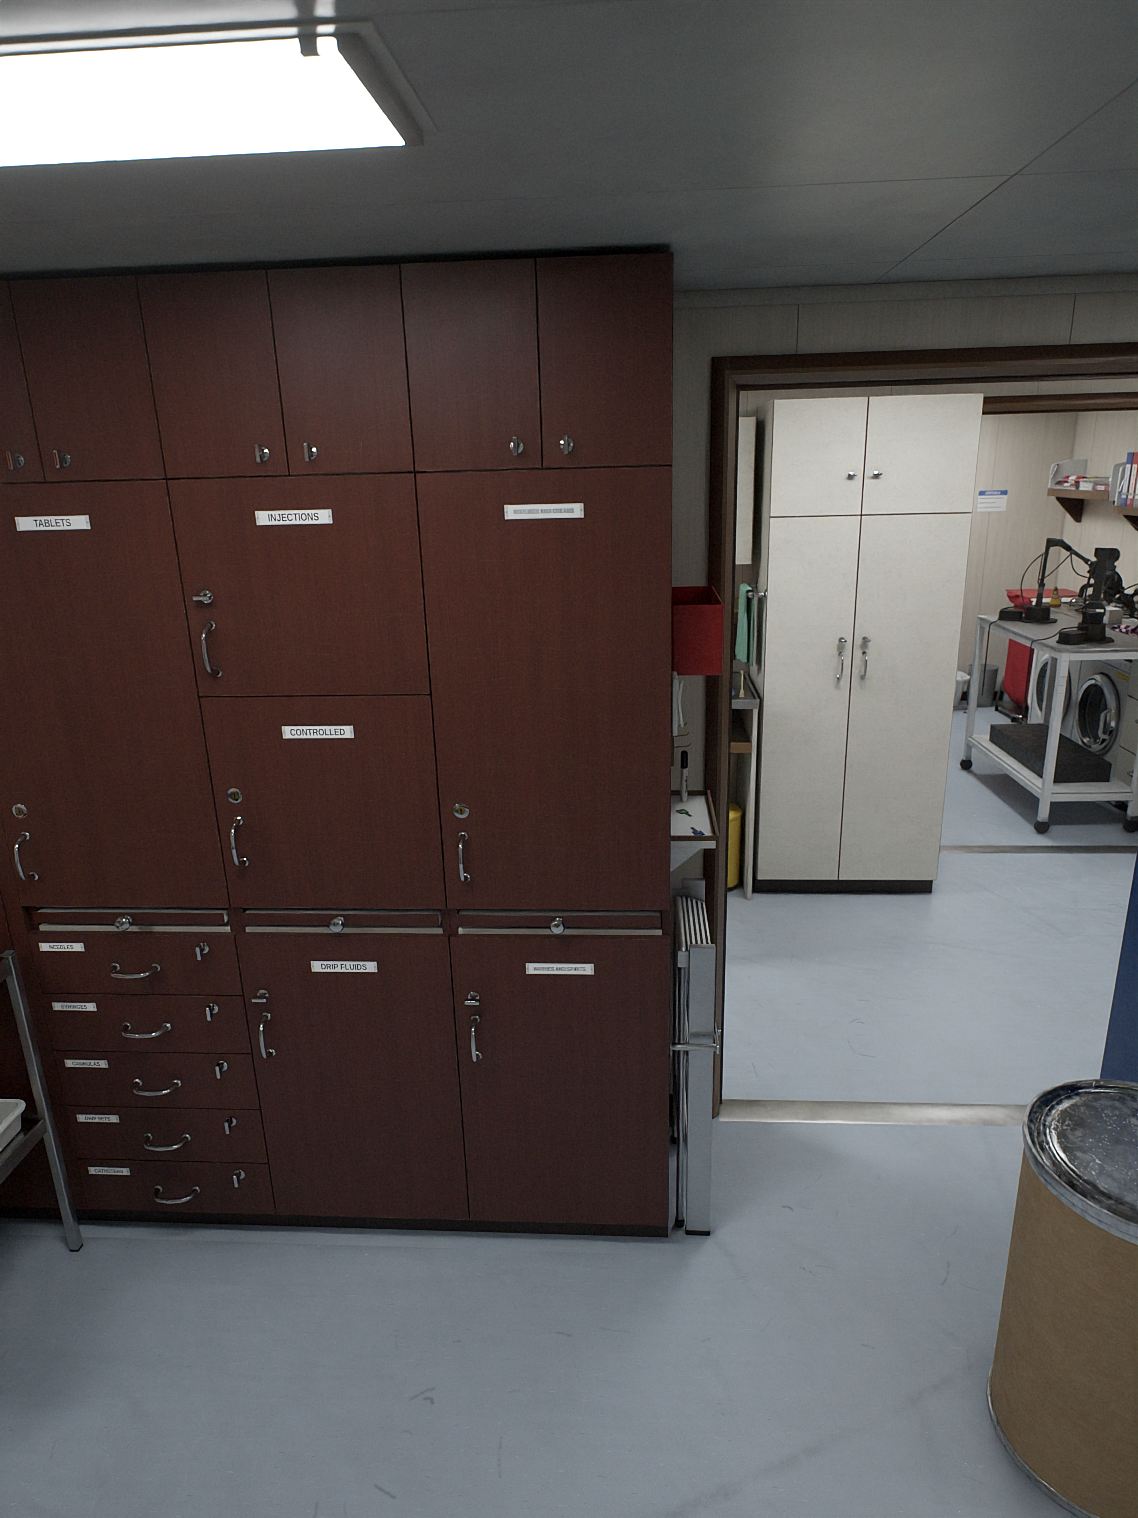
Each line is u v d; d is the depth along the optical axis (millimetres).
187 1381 2031
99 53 841
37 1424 1947
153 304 1742
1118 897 4106
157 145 1052
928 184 1348
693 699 2430
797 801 4057
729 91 988
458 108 1014
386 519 1832
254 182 1253
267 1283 2271
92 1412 1969
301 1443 1895
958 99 1028
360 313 1723
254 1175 2335
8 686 1988
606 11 805
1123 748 4971
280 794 2022
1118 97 1035
